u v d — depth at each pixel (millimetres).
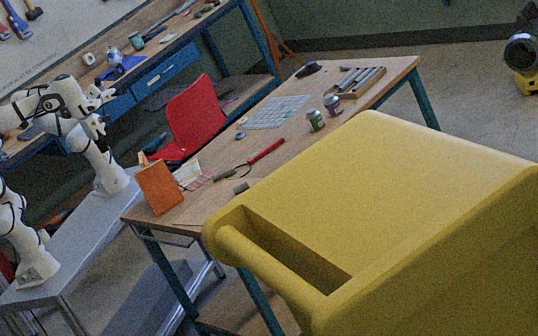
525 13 5378
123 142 7015
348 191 2550
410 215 2306
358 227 2368
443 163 2447
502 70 5912
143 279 5033
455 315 2268
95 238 4411
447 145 2519
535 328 2382
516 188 2238
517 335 2362
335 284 2376
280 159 4144
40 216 6632
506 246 2285
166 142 6835
